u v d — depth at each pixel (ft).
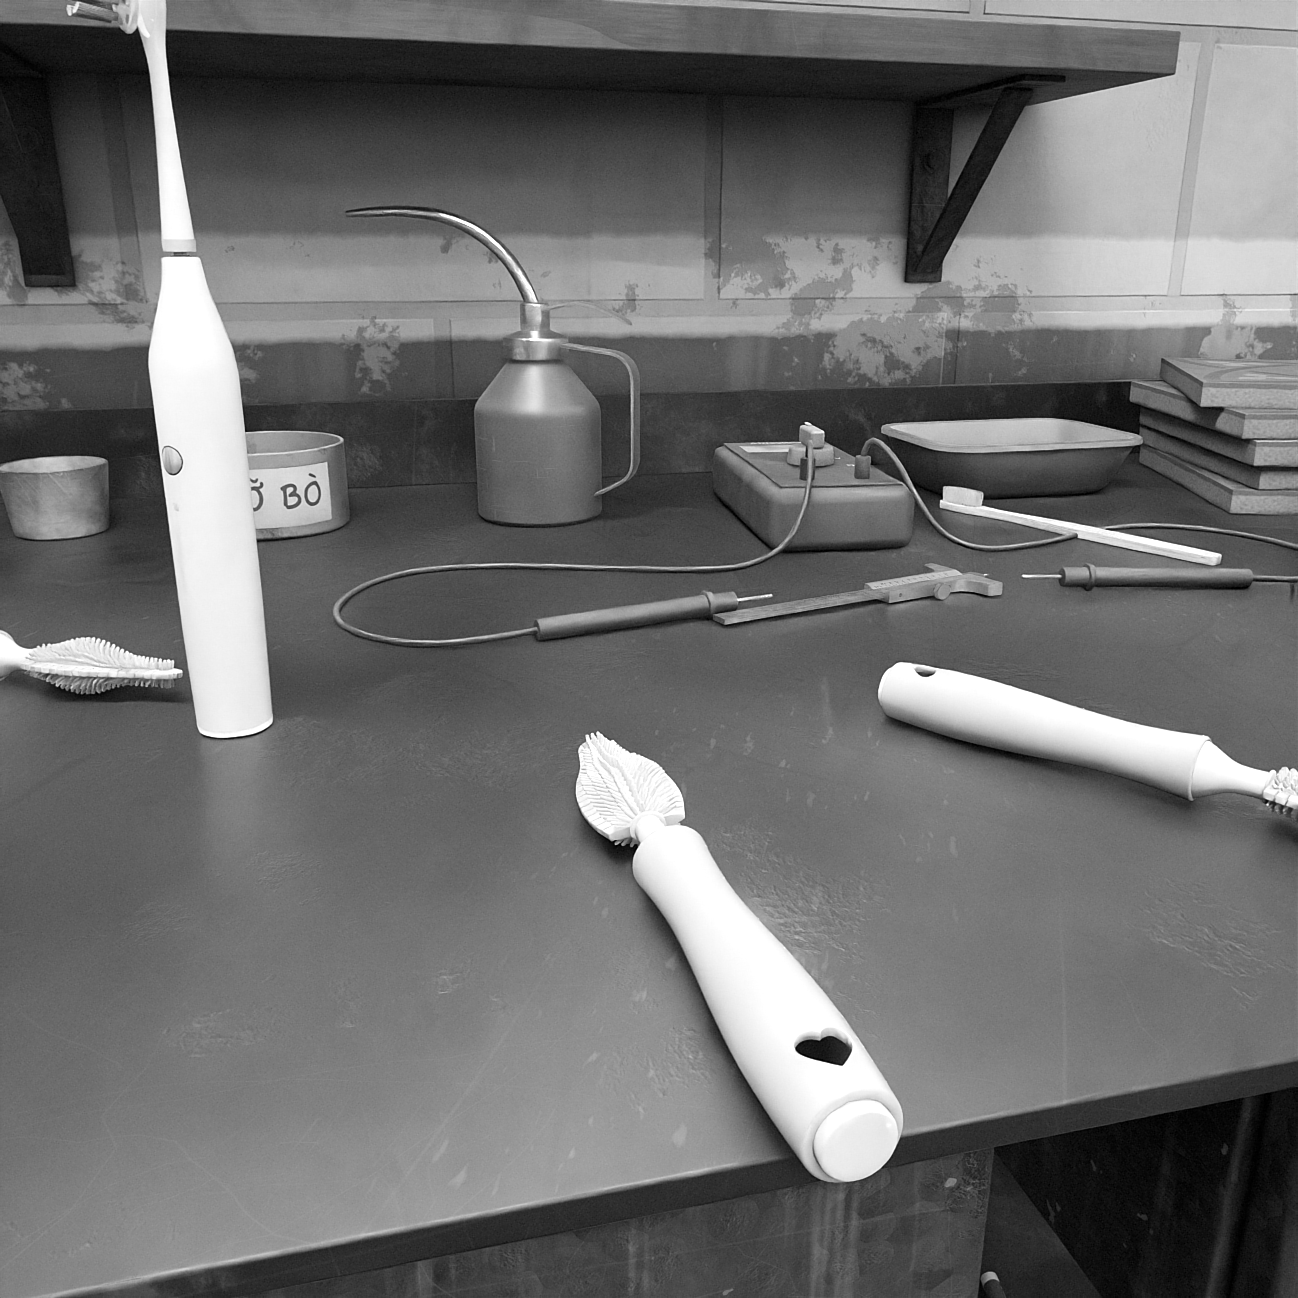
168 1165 0.702
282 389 2.697
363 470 2.727
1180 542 2.230
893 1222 0.850
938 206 2.932
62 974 0.889
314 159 2.570
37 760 1.264
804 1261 0.839
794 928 0.950
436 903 0.986
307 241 2.616
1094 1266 1.234
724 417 2.905
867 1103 0.664
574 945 0.927
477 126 2.631
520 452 2.288
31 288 2.510
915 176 2.894
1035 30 2.318
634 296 2.832
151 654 1.599
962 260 3.011
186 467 1.220
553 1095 0.761
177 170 1.164
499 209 2.696
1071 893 1.003
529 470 2.297
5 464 2.267
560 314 2.801
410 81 2.524
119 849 1.075
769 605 1.771
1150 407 2.899
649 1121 0.739
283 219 2.590
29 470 2.319
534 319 2.302
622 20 2.126
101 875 1.030
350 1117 0.742
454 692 1.462
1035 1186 1.337
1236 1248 1.048
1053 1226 1.306
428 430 2.736
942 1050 0.805
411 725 1.359
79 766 1.249
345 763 1.257
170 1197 0.679
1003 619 1.757
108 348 2.582
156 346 1.194
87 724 1.361
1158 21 2.948
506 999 0.859
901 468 2.117
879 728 1.352
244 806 1.159
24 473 2.172
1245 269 3.222
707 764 1.256
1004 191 2.983
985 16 2.838
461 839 1.094
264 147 2.538
